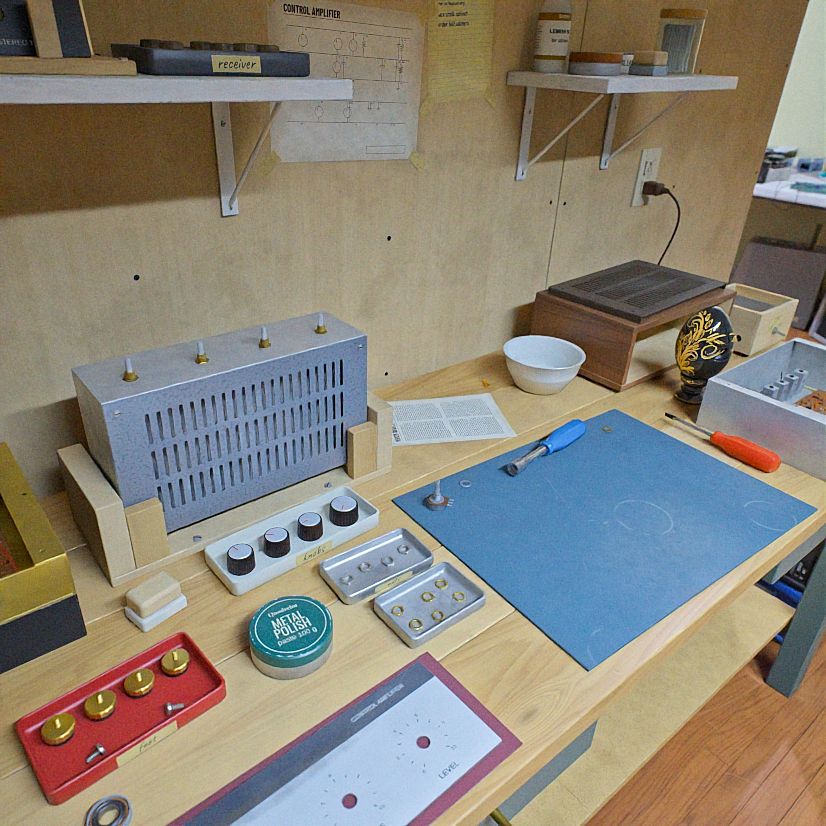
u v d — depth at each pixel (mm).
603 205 1388
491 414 1093
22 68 550
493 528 830
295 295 1000
